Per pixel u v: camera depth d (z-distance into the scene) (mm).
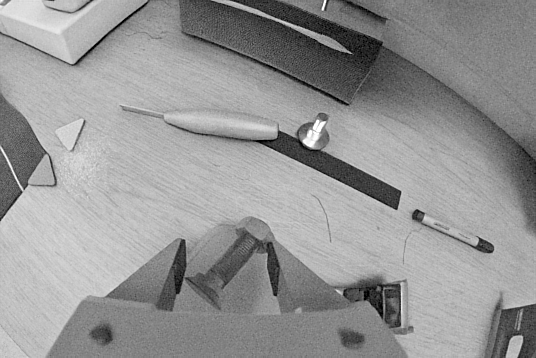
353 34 276
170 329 69
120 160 283
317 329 74
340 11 311
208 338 68
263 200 290
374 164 327
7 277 206
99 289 228
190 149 300
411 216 307
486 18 288
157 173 284
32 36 293
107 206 262
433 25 353
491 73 354
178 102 321
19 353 654
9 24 291
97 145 285
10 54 322
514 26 265
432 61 407
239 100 334
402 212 308
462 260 295
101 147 285
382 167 327
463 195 332
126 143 291
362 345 66
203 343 66
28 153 264
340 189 307
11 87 297
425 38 381
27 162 260
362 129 344
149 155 290
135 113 308
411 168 334
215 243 263
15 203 240
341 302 110
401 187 320
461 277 285
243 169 300
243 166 301
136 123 303
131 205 266
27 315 197
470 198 333
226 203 283
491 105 400
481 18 293
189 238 264
